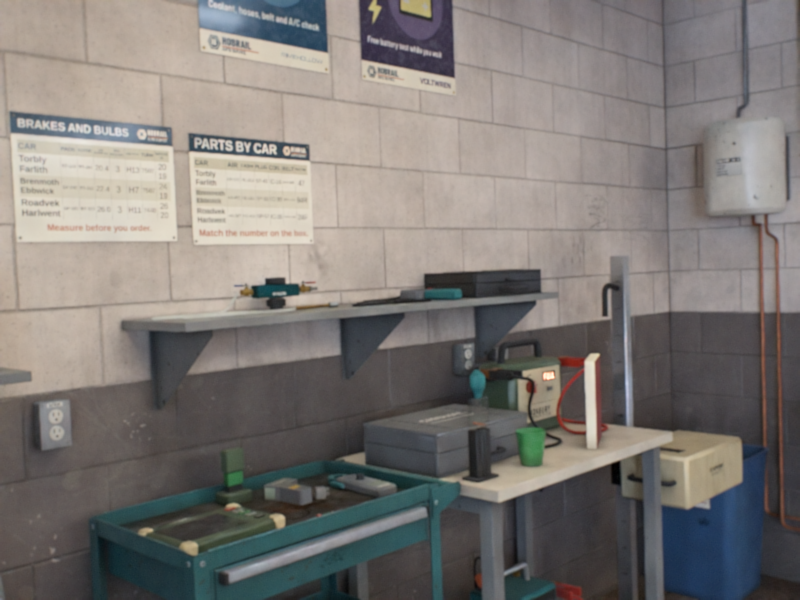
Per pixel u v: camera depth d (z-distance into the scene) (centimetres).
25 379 179.9
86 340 212.1
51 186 205.7
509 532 333.9
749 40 390.9
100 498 215.0
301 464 260.6
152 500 225.1
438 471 238.8
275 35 252.6
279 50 253.7
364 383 278.9
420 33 296.7
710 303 410.6
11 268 199.2
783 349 388.1
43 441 200.3
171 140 228.5
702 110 408.0
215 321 203.5
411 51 293.5
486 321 315.9
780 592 379.5
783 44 380.6
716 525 365.7
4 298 198.2
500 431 258.4
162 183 226.6
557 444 275.4
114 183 217.0
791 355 385.9
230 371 242.3
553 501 354.9
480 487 228.1
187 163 232.1
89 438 212.9
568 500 362.7
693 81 410.3
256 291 237.3
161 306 226.7
